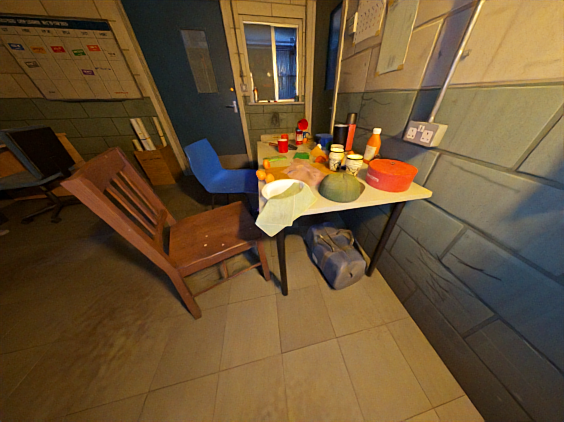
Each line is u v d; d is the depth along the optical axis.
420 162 0.753
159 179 2.332
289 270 1.182
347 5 1.133
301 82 2.312
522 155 0.456
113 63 1.814
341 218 1.671
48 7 1.540
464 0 0.533
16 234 1.529
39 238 1.482
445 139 0.639
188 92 2.168
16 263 1.256
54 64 1.730
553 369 0.448
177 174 2.489
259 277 1.139
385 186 0.689
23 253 1.338
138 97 2.014
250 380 0.724
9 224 1.654
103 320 0.925
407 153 0.815
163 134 2.296
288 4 1.854
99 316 0.943
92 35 1.676
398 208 0.787
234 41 1.928
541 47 0.404
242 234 0.876
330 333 0.865
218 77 2.147
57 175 1.641
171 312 0.957
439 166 0.674
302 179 0.804
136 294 1.047
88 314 0.953
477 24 0.510
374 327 0.886
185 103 2.226
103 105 1.998
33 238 1.483
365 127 1.111
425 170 0.735
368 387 0.703
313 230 1.225
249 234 0.876
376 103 0.981
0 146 1.533
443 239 0.696
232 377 0.732
